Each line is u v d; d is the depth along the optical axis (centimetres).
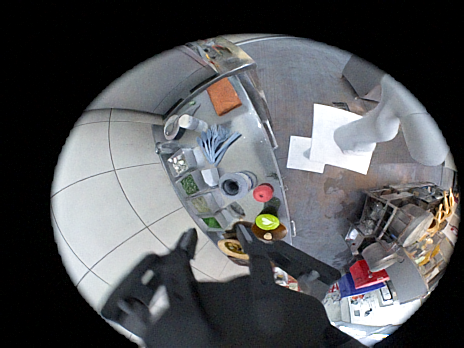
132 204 20.1
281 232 40.6
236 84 12.7
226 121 22.5
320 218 124.8
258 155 27.6
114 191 13.6
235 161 30.4
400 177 49.2
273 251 6.8
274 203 35.7
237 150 28.0
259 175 31.3
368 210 80.3
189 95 16.3
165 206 33.6
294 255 5.7
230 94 15.2
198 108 19.9
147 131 20.3
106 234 9.3
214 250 55.6
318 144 30.5
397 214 36.1
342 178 87.8
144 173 24.5
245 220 44.4
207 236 51.3
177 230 36.9
